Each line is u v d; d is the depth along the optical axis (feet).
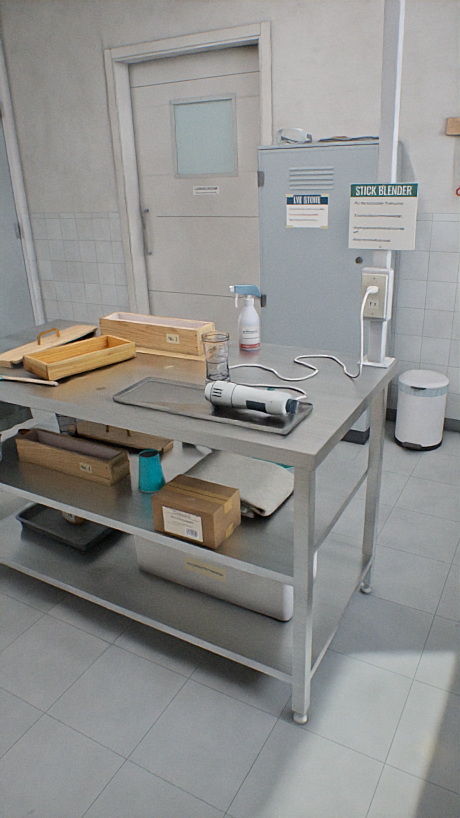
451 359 10.055
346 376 5.265
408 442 9.863
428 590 6.674
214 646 5.331
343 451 9.969
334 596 5.859
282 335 9.981
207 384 4.698
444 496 8.514
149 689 5.554
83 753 4.942
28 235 13.825
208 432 4.290
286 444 4.051
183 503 4.922
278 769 4.745
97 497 5.756
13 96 12.657
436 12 8.280
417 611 6.370
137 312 13.134
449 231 9.313
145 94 11.544
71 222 13.144
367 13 8.726
